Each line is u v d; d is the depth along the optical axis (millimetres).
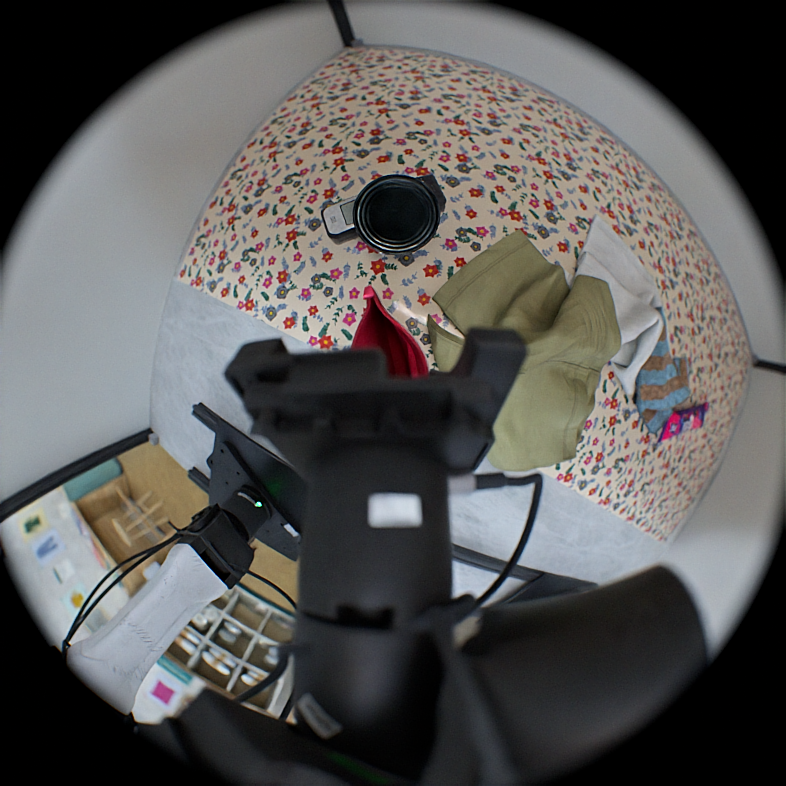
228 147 188
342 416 74
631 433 250
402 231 202
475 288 238
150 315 269
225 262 262
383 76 147
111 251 137
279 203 235
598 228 186
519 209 205
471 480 91
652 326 164
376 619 52
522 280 227
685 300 175
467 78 131
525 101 133
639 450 253
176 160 134
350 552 58
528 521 91
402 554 58
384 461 74
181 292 281
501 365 79
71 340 130
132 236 157
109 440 253
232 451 297
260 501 298
